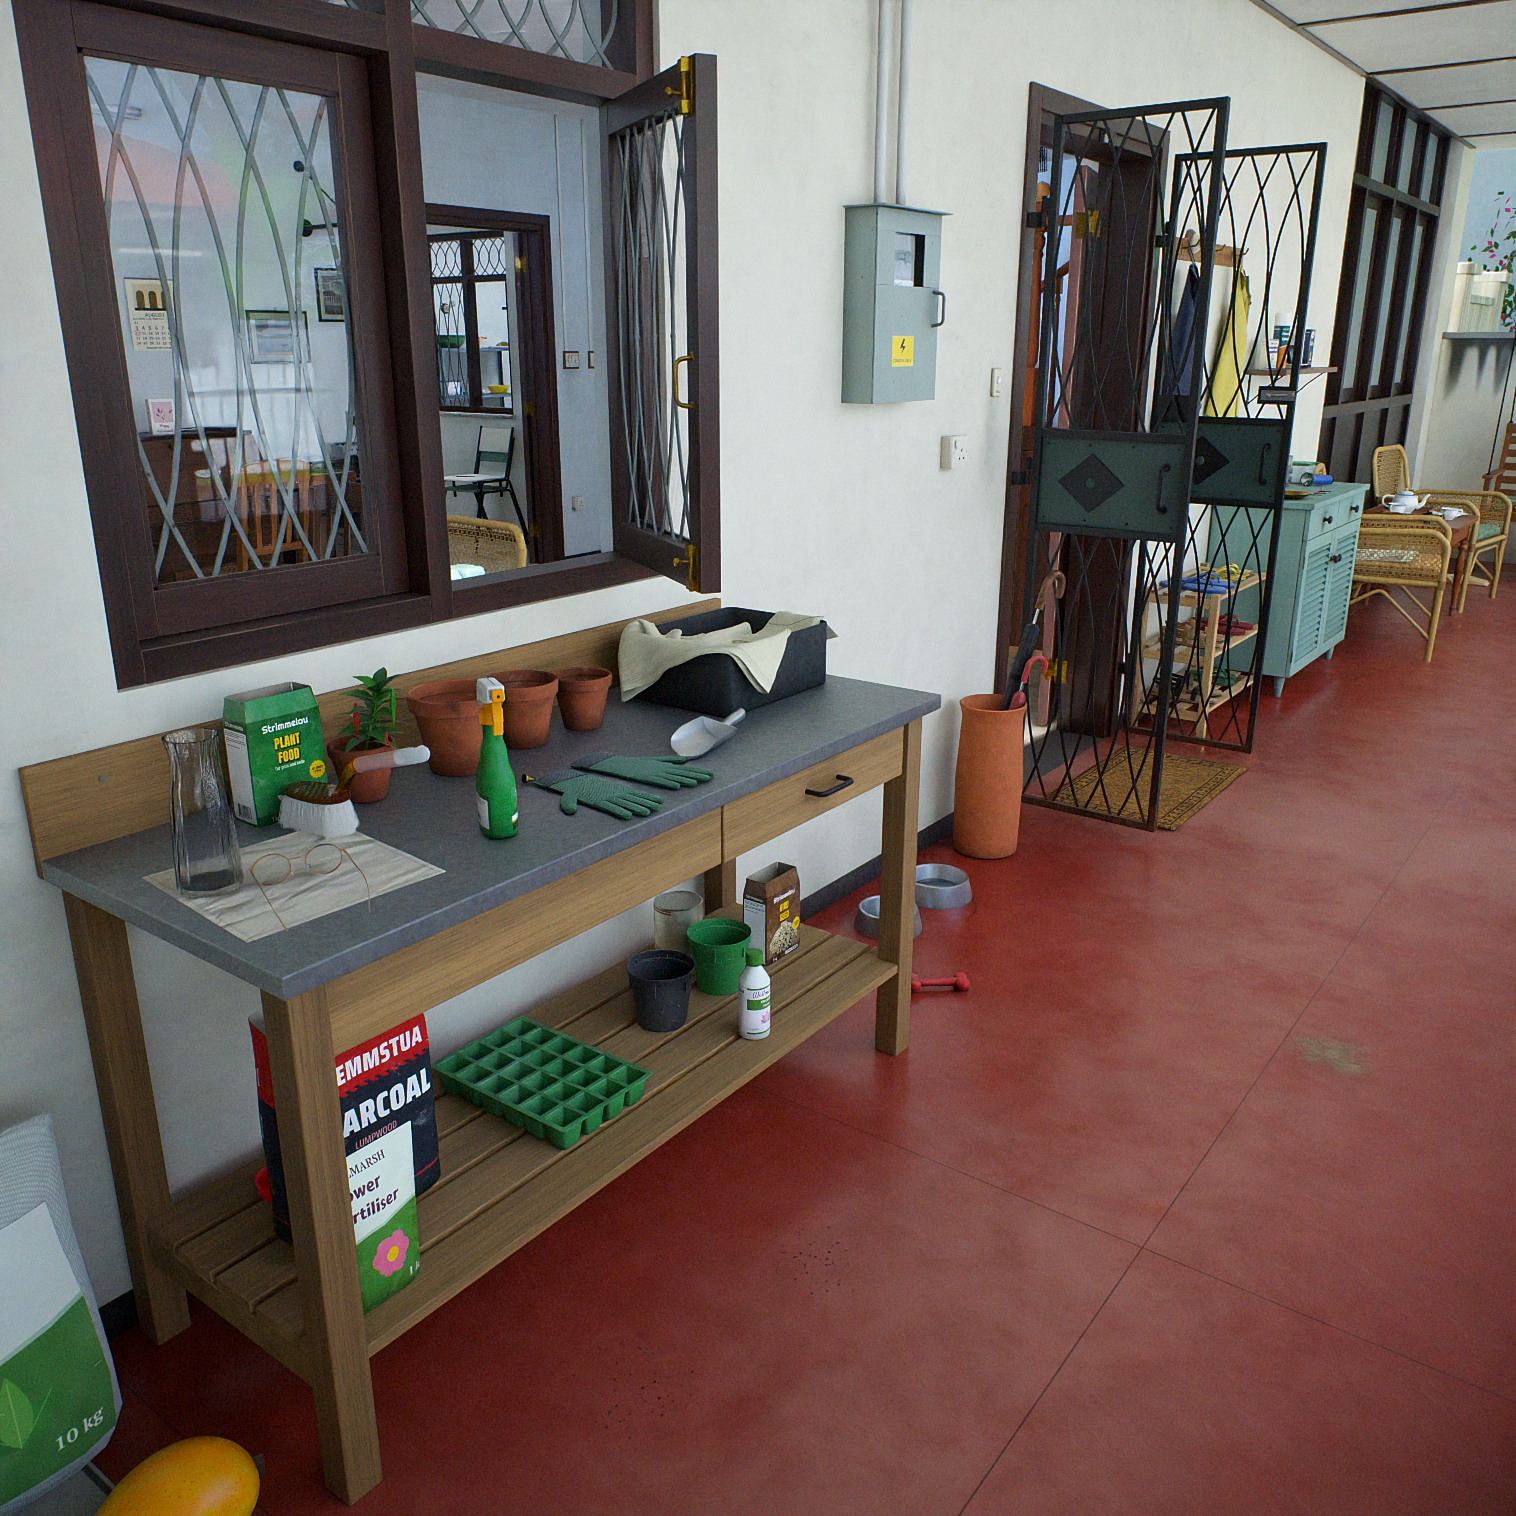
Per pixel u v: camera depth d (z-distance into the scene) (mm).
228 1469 1610
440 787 2022
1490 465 8080
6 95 1553
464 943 1677
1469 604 7524
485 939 1707
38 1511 1685
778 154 2746
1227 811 4204
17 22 1561
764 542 2962
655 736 2283
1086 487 3801
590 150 2567
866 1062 2739
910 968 2737
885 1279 2104
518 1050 2310
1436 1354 1946
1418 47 5564
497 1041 2339
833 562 3210
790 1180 2353
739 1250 2172
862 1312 2033
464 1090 2198
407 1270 1763
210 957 1505
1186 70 4427
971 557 3804
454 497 10161
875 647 3452
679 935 2664
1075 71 3769
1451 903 3513
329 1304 1597
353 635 2119
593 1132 2128
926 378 3232
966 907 3490
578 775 2044
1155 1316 2024
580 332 8549
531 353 8376
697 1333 1990
